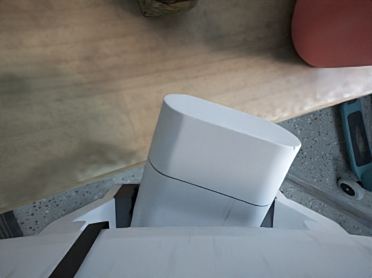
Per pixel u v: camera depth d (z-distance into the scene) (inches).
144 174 3.70
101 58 5.60
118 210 4.07
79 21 5.40
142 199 3.68
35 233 35.07
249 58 6.63
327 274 2.21
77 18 5.39
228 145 2.96
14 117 5.37
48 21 5.27
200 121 2.88
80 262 2.13
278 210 4.04
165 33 5.90
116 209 4.06
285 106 7.21
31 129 5.47
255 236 2.59
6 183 5.53
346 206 25.17
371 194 51.59
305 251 2.44
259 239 2.54
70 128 5.66
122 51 5.70
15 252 2.46
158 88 6.05
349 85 7.68
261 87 6.88
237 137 2.91
